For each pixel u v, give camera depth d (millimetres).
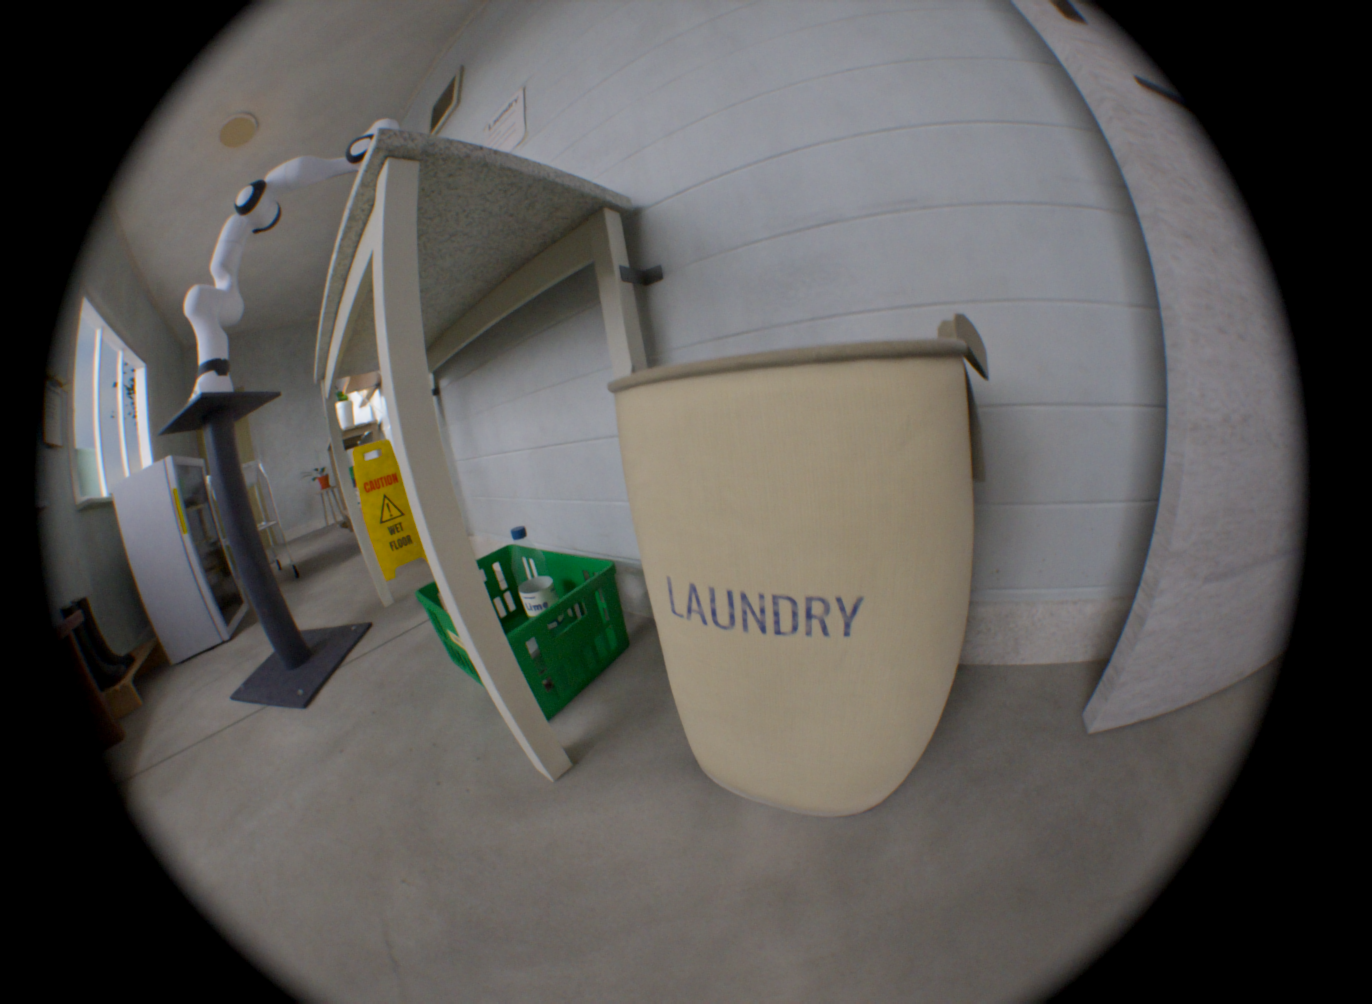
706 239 520
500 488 1095
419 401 305
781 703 267
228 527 488
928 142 279
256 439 2405
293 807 218
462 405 1111
